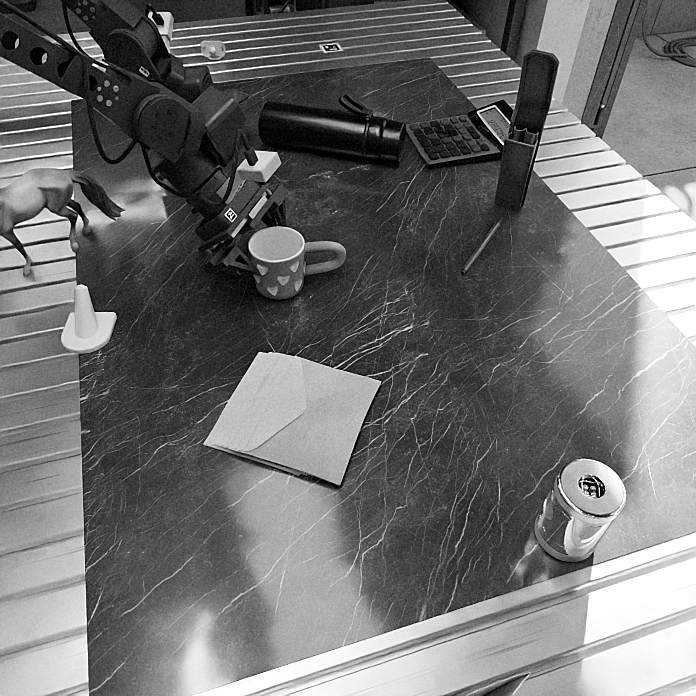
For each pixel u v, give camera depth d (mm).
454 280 888
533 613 579
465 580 598
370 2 2298
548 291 876
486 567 607
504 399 746
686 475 680
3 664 542
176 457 684
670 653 558
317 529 630
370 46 1435
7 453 685
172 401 735
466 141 1117
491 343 807
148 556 608
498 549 620
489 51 1425
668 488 669
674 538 631
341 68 1343
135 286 868
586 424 724
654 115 2993
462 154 1089
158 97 671
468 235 959
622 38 2204
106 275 883
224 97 747
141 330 812
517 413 733
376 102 1243
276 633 563
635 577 605
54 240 941
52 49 578
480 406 739
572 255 931
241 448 682
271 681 537
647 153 2758
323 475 663
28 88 1259
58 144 1118
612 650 559
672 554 621
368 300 858
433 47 1431
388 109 1224
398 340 808
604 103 2380
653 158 2731
